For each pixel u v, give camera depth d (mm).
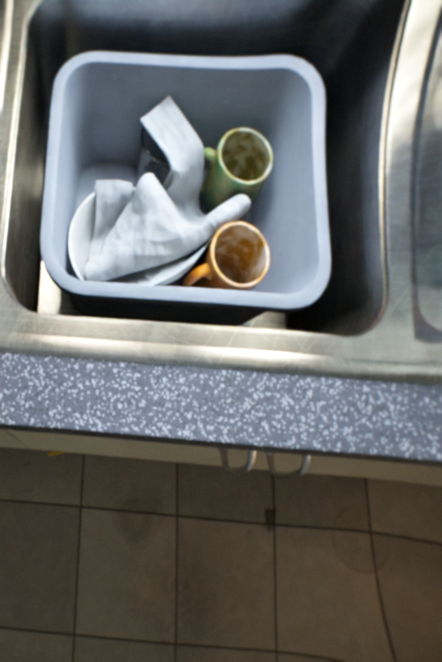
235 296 434
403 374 381
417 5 451
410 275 402
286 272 504
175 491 1255
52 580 1210
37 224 580
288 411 380
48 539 1232
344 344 389
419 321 393
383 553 1214
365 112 461
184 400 383
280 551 1218
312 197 461
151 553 1221
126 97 533
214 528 1233
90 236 573
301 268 473
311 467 947
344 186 472
